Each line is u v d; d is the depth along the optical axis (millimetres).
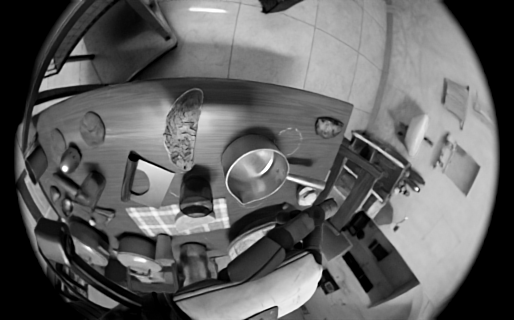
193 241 504
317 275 75
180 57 739
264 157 391
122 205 320
